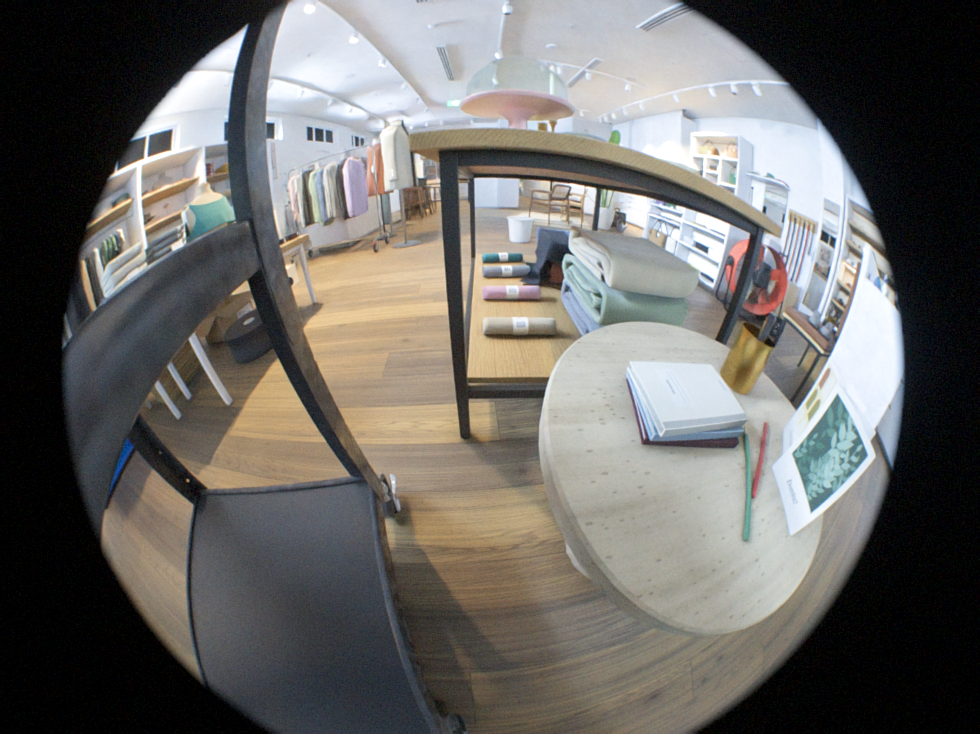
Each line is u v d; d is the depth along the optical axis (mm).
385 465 715
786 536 107
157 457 245
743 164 1746
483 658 323
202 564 224
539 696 231
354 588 306
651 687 174
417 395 936
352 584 311
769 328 212
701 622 89
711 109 1614
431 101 4168
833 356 445
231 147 109
